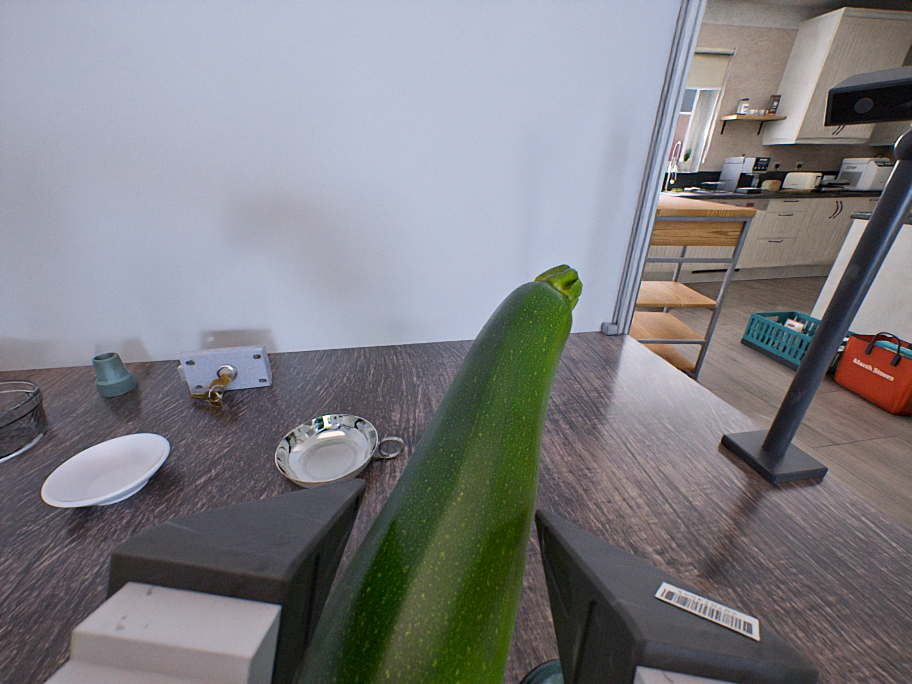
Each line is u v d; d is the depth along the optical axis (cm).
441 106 48.3
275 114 45.7
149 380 51.0
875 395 204.5
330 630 9.0
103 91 42.2
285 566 5.7
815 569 28.2
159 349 55.2
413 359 57.0
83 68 41.1
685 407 46.5
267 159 47.5
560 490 34.5
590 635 7.1
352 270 55.2
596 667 6.7
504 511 10.7
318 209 50.9
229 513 7.3
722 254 395.9
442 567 9.4
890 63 366.0
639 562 8.4
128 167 45.4
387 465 37.1
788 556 29.1
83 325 52.1
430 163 50.9
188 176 46.8
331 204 50.9
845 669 22.7
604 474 36.4
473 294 60.1
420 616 8.7
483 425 12.1
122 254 49.2
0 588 26.5
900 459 167.7
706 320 312.9
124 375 48.1
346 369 54.1
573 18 46.8
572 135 52.6
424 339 62.0
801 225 398.7
